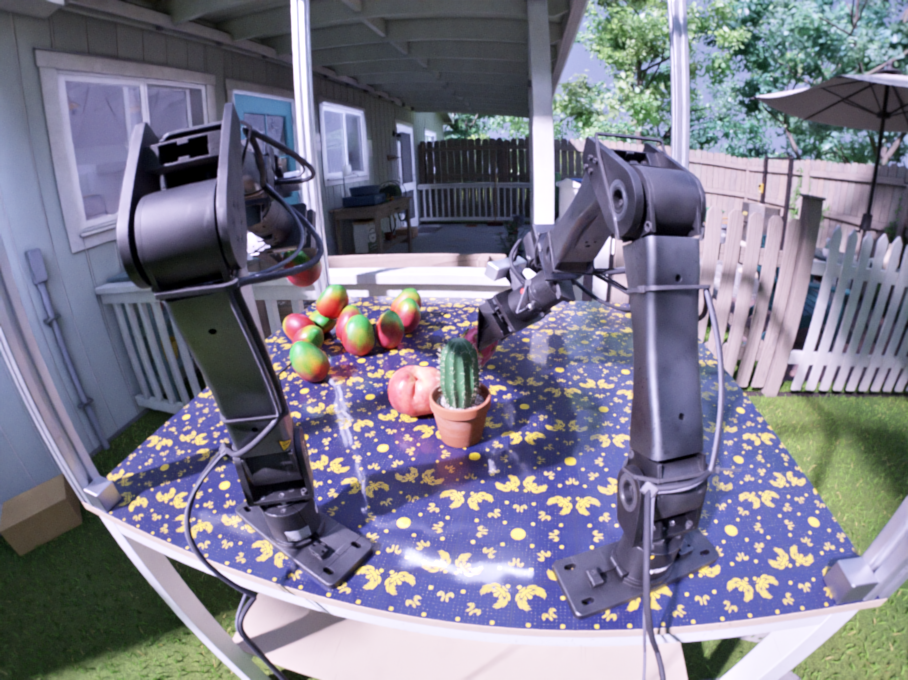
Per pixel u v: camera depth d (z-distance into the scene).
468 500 0.493
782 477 0.442
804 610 0.265
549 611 0.338
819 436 1.538
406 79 4.236
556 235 0.521
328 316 0.939
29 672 0.658
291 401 0.726
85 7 1.213
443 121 10.218
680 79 0.797
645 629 0.249
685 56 0.766
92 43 1.343
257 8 2.011
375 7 1.982
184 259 0.215
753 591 0.304
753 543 0.359
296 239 0.594
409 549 0.425
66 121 1.348
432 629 0.369
